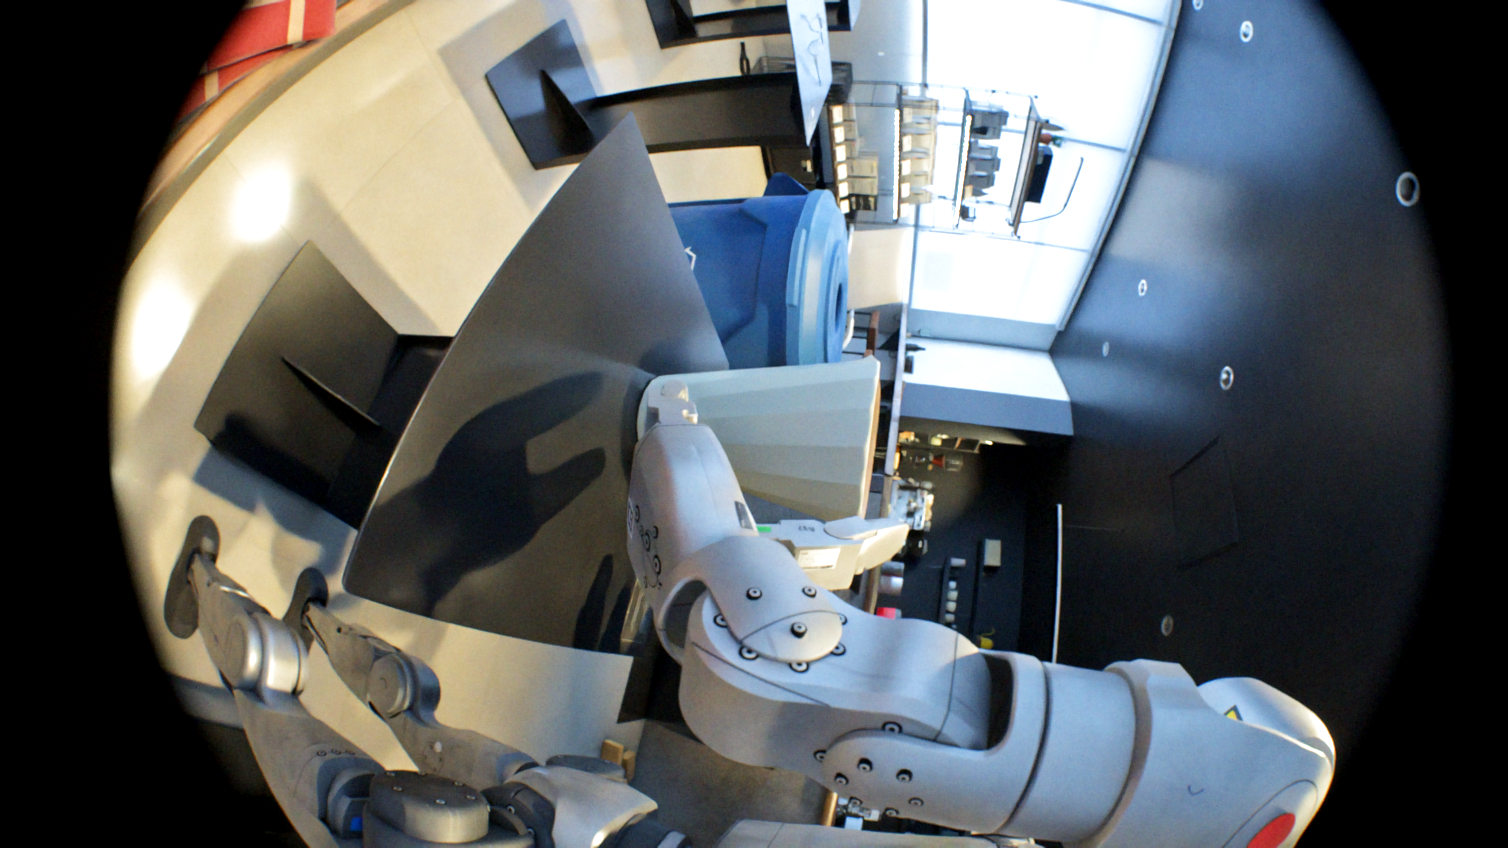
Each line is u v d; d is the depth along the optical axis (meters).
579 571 0.326
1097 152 2.392
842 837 0.291
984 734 0.108
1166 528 1.877
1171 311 2.011
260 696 0.217
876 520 0.239
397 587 0.172
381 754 0.626
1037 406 3.567
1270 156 1.068
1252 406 1.321
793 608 0.134
